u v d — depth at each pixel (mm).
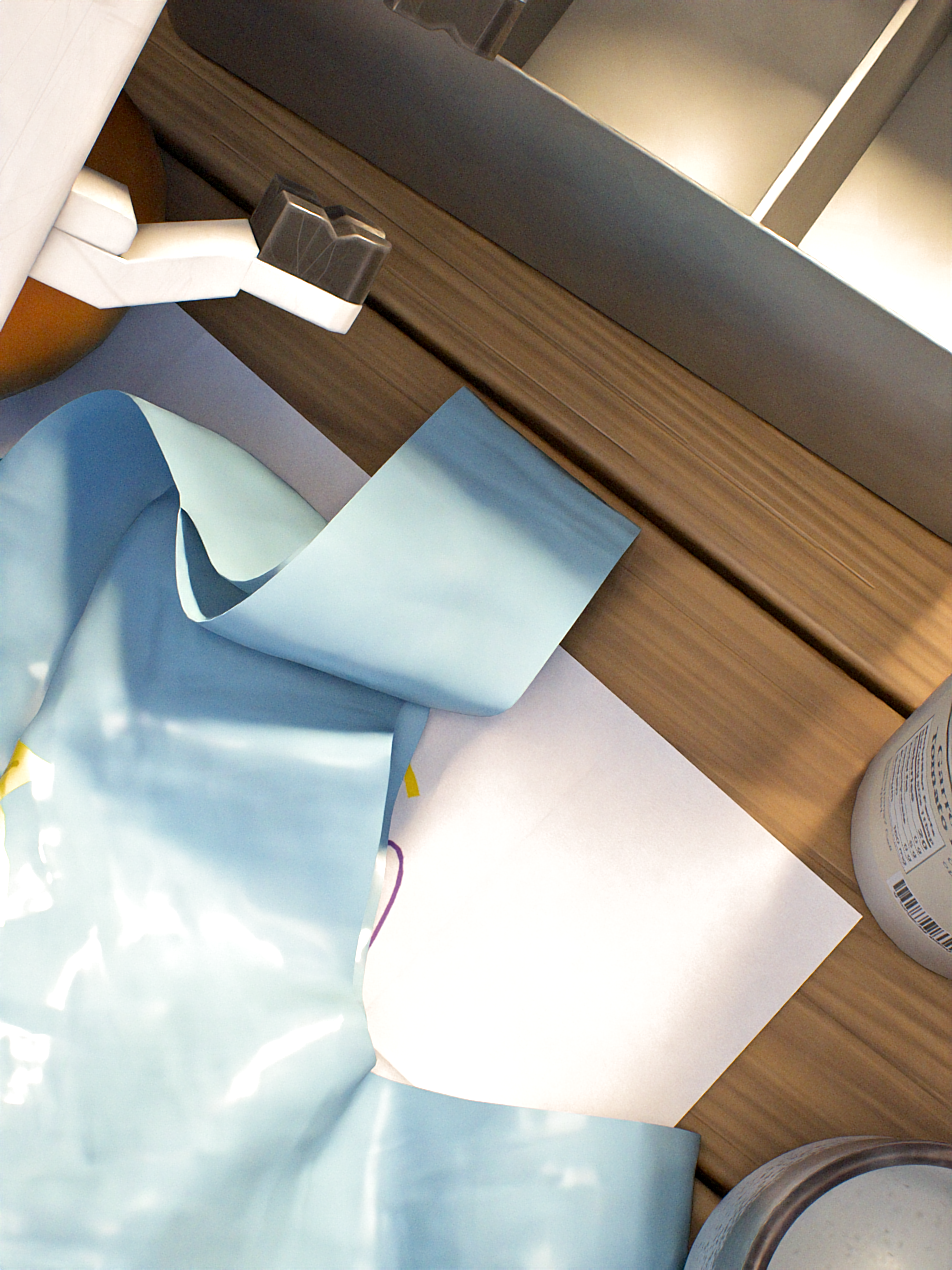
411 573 623
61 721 631
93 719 630
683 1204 631
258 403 690
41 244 370
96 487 669
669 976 659
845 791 671
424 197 705
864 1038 657
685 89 710
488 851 665
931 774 559
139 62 712
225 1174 604
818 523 687
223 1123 604
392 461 638
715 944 661
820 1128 651
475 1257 617
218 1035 616
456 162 664
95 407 651
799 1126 651
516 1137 622
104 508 671
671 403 693
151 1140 600
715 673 677
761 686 677
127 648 639
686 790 669
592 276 674
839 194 704
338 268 385
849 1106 653
